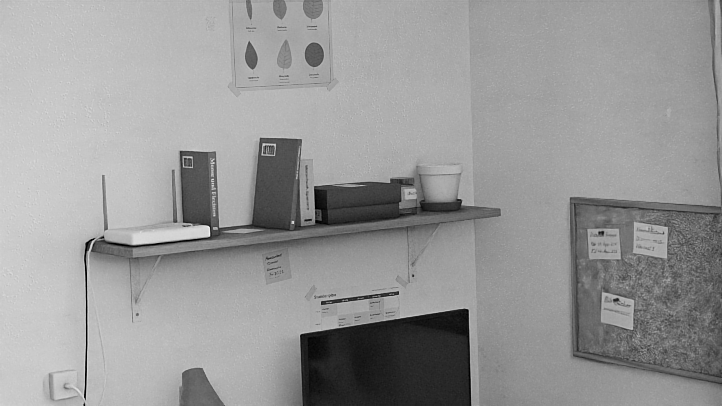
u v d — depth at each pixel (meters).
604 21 3.623
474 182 4.050
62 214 3.338
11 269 3.272
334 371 3.557
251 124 3.622
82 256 3.372
